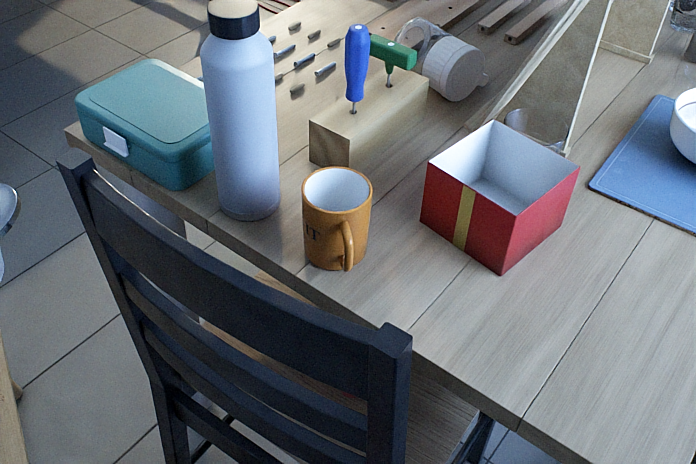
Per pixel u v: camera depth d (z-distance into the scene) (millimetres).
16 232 1917
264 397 755
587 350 752
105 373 1598
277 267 835
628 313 791
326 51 1191
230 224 878
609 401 707
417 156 989
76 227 1937
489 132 900
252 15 714
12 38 2669
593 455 664
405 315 780
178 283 689
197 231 1939
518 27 1238
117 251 760
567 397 709
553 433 679
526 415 693
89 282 1794
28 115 2312
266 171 838
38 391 1559
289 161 973
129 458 1450
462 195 806
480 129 877
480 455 1421
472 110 1075
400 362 569
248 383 757
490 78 1143
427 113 1066
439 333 764
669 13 1327
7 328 1682
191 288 677
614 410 700
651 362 743
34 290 1770
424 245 861
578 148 1012
